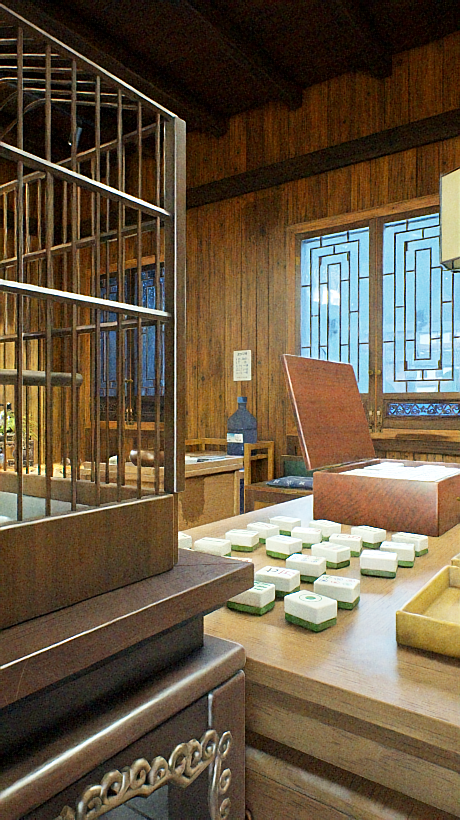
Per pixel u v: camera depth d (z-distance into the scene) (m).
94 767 0.246
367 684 0.353
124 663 0.286
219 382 4.012
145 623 0.267
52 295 0.262
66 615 0.257
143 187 4.459
